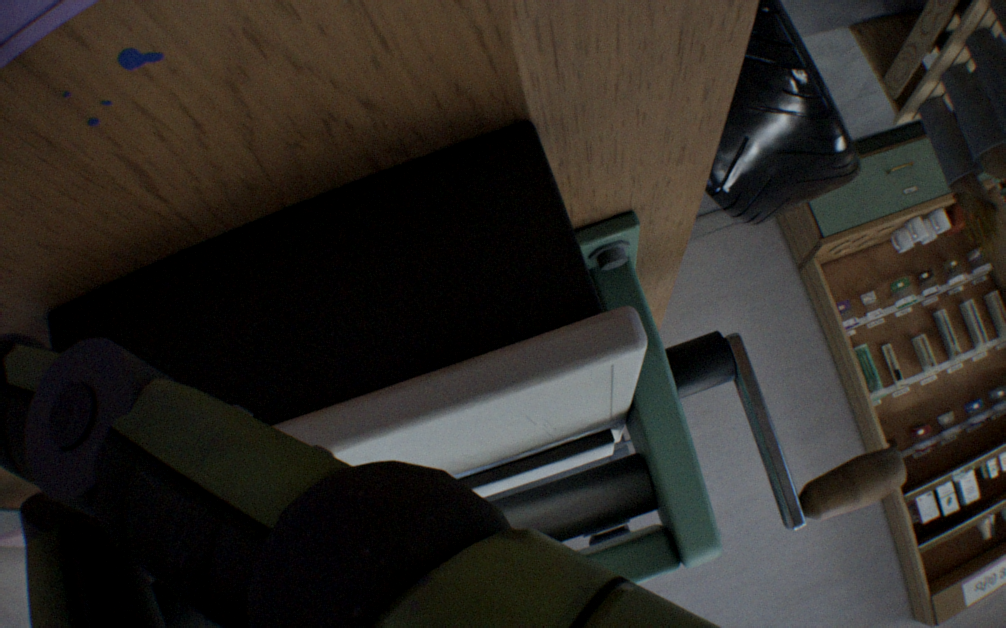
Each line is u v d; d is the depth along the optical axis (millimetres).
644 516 3313
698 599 3213
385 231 204
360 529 50
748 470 3304
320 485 55
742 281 3475
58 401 66
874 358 3329
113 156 154
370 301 200
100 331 208
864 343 3348
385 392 185
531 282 197
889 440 3206
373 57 157
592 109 213
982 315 3304
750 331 3426
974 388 3241
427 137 199
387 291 201
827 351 3369
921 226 3095
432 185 205
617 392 253
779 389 3360
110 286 211
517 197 202
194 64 137
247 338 202
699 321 3460
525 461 428
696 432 3363
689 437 338
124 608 64
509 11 156
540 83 190
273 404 198
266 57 144
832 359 3359
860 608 3115
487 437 257
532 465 428
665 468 339
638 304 335
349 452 189
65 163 148
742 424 3347
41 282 193
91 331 208
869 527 3187
